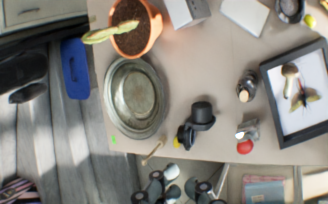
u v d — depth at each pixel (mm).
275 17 440
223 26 496
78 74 1525
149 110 634
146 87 621
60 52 1552
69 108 1736
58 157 1833
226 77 523
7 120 1571
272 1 434
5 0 945
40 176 1706
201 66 543
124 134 650
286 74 405
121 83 651
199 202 209
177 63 567
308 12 403
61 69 1660
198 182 229
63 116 1669
